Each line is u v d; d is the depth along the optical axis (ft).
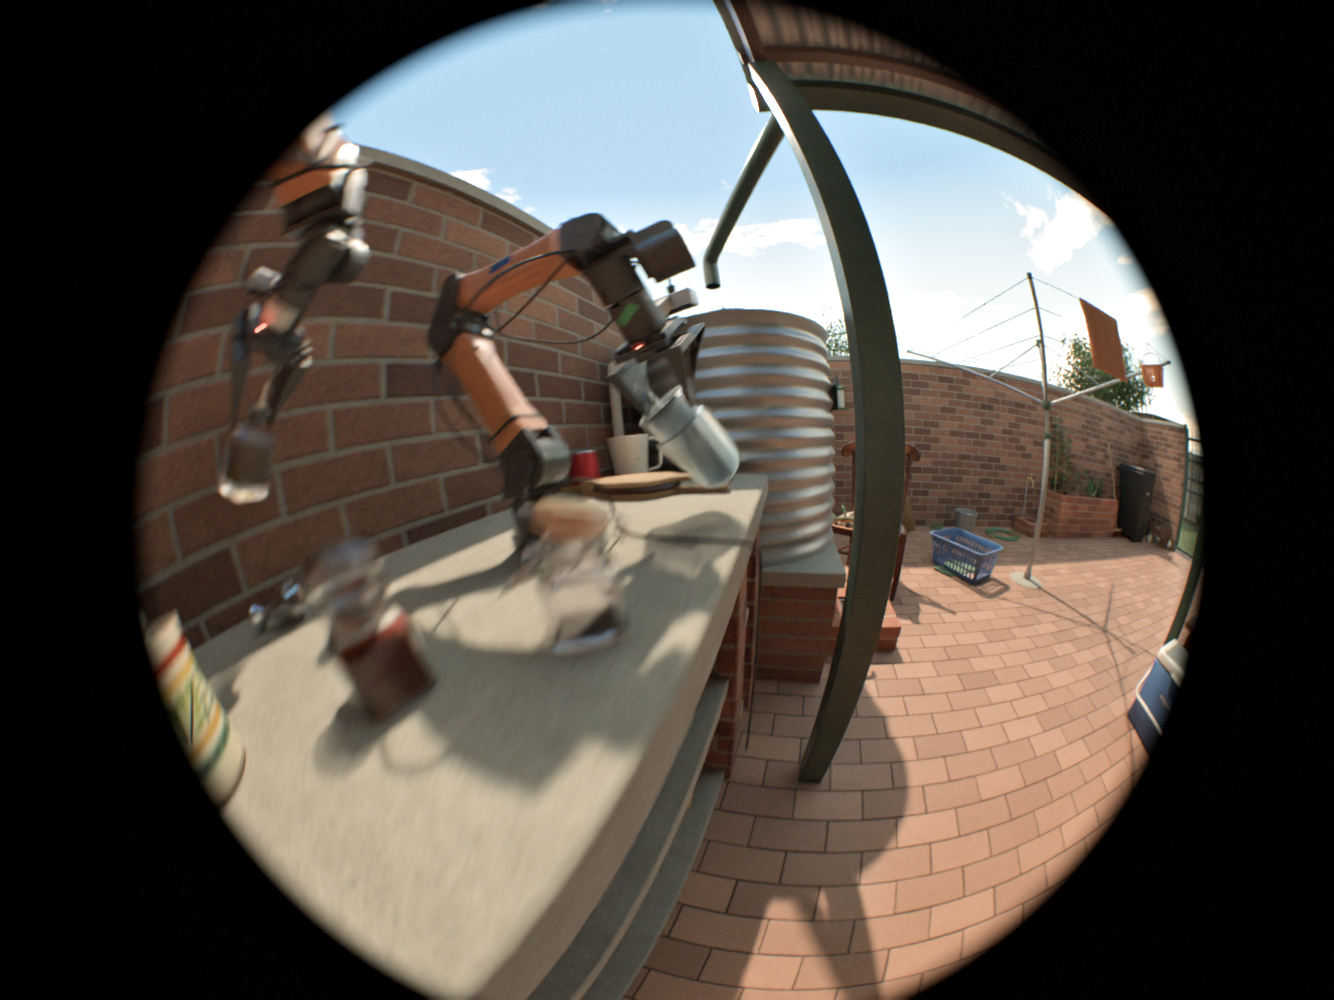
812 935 0.644
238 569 0.467
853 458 6.587
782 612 3.589
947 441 7.903
